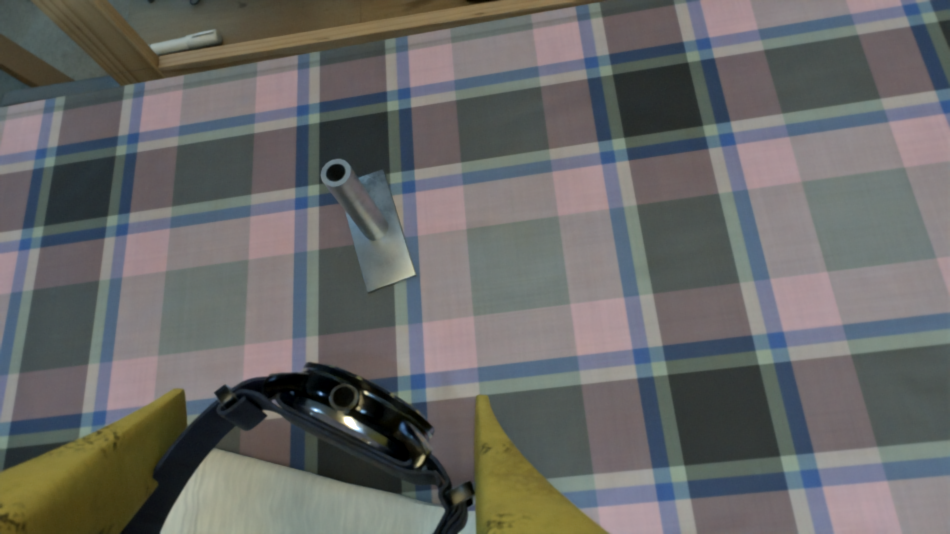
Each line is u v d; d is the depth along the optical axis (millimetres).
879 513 335
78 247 464
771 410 359
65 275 458
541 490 140
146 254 454
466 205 429
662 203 409
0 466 417
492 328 399
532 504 134
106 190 477
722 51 439
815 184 399
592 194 418
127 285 448
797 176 402
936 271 371
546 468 367
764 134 415
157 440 182
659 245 400
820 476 345
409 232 429
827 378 360
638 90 439
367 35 802
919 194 387
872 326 366
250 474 367
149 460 178
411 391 393
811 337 369
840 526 335
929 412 347
